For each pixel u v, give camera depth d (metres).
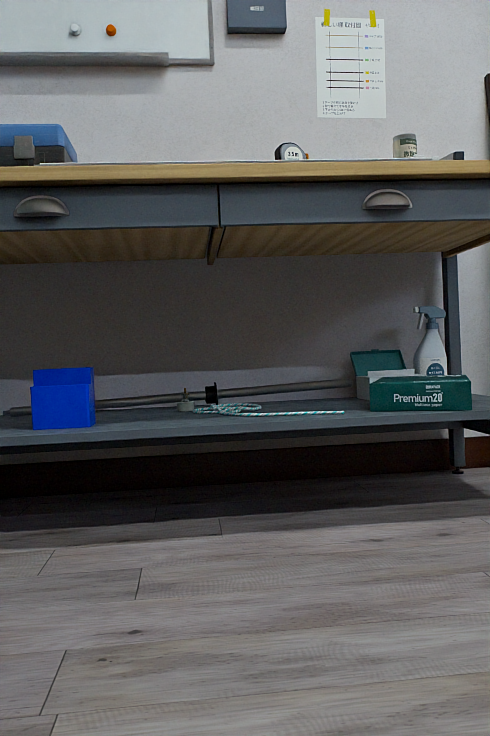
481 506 1.436
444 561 1.082
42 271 1.762
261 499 1.601
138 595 0.988
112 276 1.781
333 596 0.950
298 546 1.201
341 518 1.387
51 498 1.722
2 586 1.055
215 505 1.558
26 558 1.201
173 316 1.799
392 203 1.226
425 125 1.867
